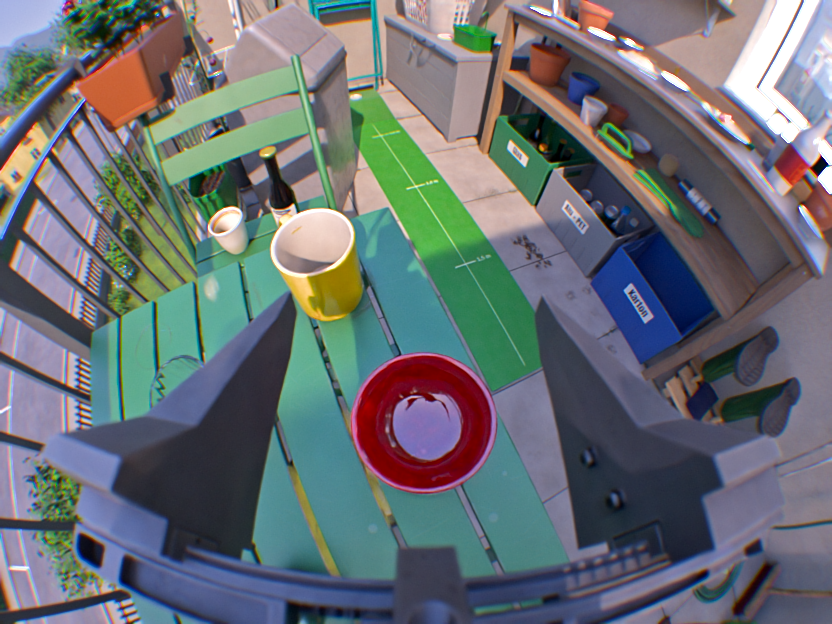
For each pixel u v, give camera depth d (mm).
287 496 275
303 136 963
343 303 331
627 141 847
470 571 248
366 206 1394
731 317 662
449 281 1231
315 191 1199
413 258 395
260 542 252
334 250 356
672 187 875
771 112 497
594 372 76
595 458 74
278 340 93
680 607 656
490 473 291
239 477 74
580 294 1241
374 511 274
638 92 674
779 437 700
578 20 762
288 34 700
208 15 1080
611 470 68
